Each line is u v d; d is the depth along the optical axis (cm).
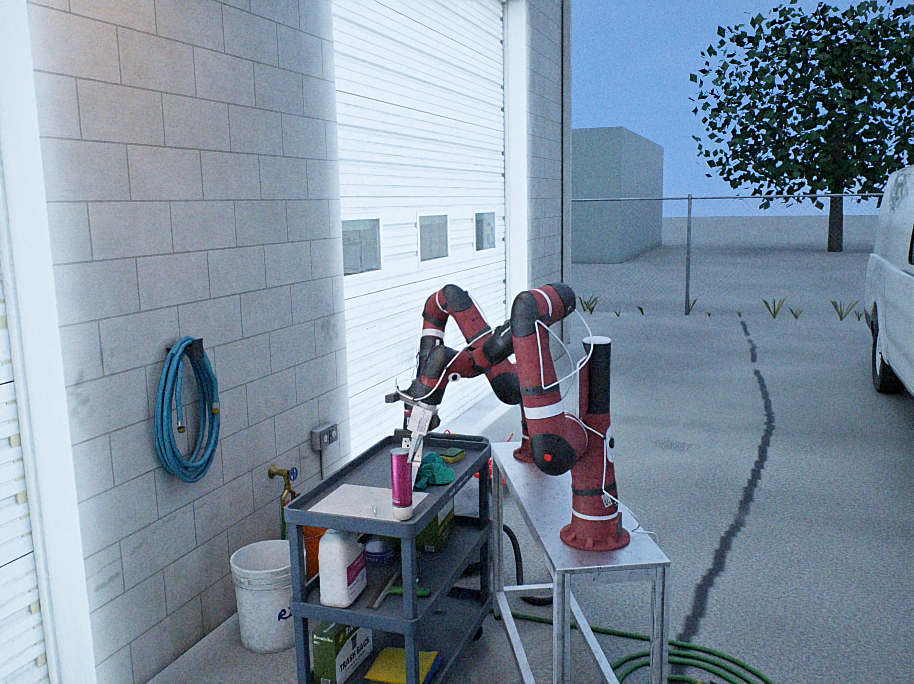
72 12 259.4
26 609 279.5
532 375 213.3
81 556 273.6
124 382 288.0
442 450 324.0
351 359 494.3
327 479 282.1
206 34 322.0
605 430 230.6
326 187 415.6
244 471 358.5
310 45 395.4
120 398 286.5
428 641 300.3
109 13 274.1
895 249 669.4
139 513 297.7
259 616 319.7
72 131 261.6
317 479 419.1
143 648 302.3
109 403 281.7
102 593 282.0
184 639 324.4
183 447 319.4
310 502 269.9
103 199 275.3
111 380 282.1
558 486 283.0
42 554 278.1
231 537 351.4
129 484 292.3
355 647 282.4
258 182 359.5
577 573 220.4
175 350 300.9
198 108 319.4
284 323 384.0
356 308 498.4
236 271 347.1
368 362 516.1
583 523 233.5
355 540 267.0
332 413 431.2
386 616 249.2
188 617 326.2
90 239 270.6
